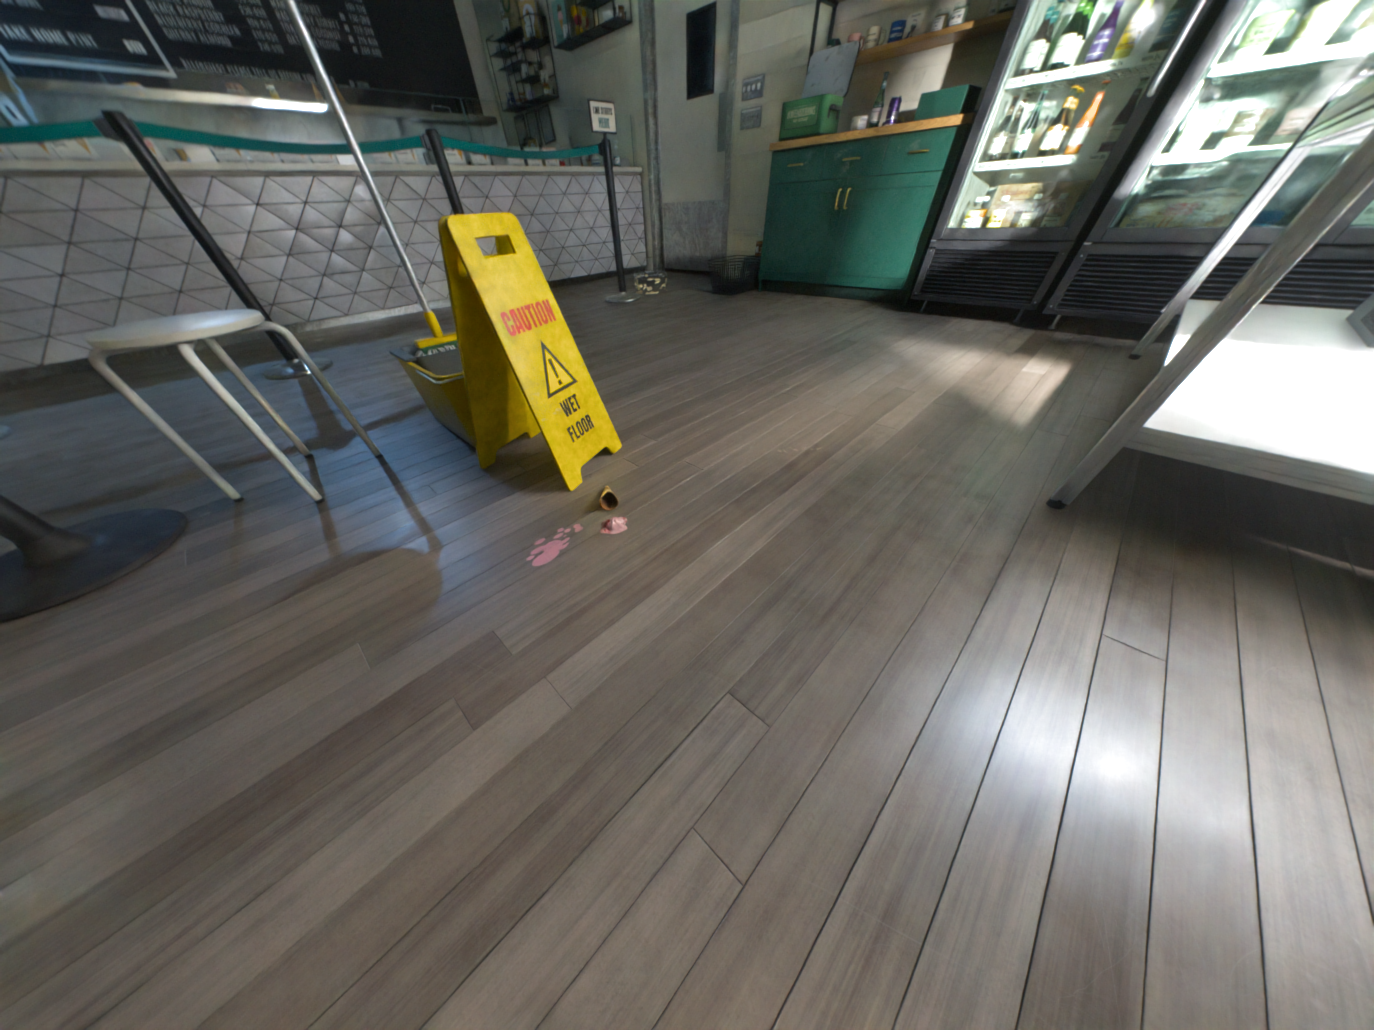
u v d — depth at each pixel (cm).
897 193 229.8
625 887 44.0
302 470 122.4
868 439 121.4
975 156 192.4
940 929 40.4
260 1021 37.7
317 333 275.9
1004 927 40.3
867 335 210.0
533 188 333.8
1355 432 69.4
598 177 365.8
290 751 57.0
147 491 116.7
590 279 413.0
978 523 88.8
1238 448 67.9
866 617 70.5
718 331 230.4
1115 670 60.8
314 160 247.4
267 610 78.2
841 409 139.2
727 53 296.5
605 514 97.7
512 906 43.2
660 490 104.8
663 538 89.7
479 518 98.8
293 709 62.0
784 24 261.0
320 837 48.9
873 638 67.1
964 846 45.4
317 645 71.2
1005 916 40.9
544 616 74.0
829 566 80.6
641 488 106.0
